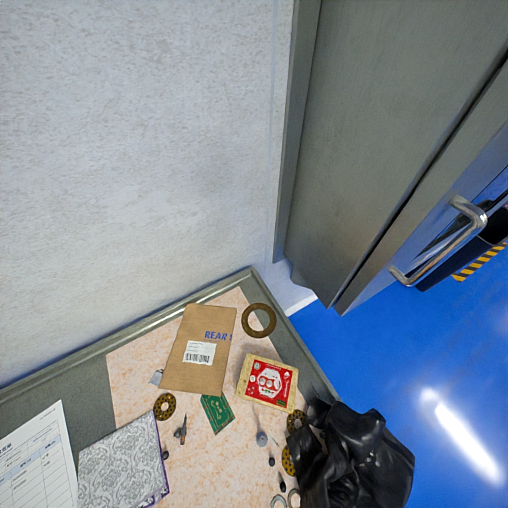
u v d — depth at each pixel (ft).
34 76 0.731
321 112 1.213
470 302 4.648
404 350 4.043
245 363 1.610
